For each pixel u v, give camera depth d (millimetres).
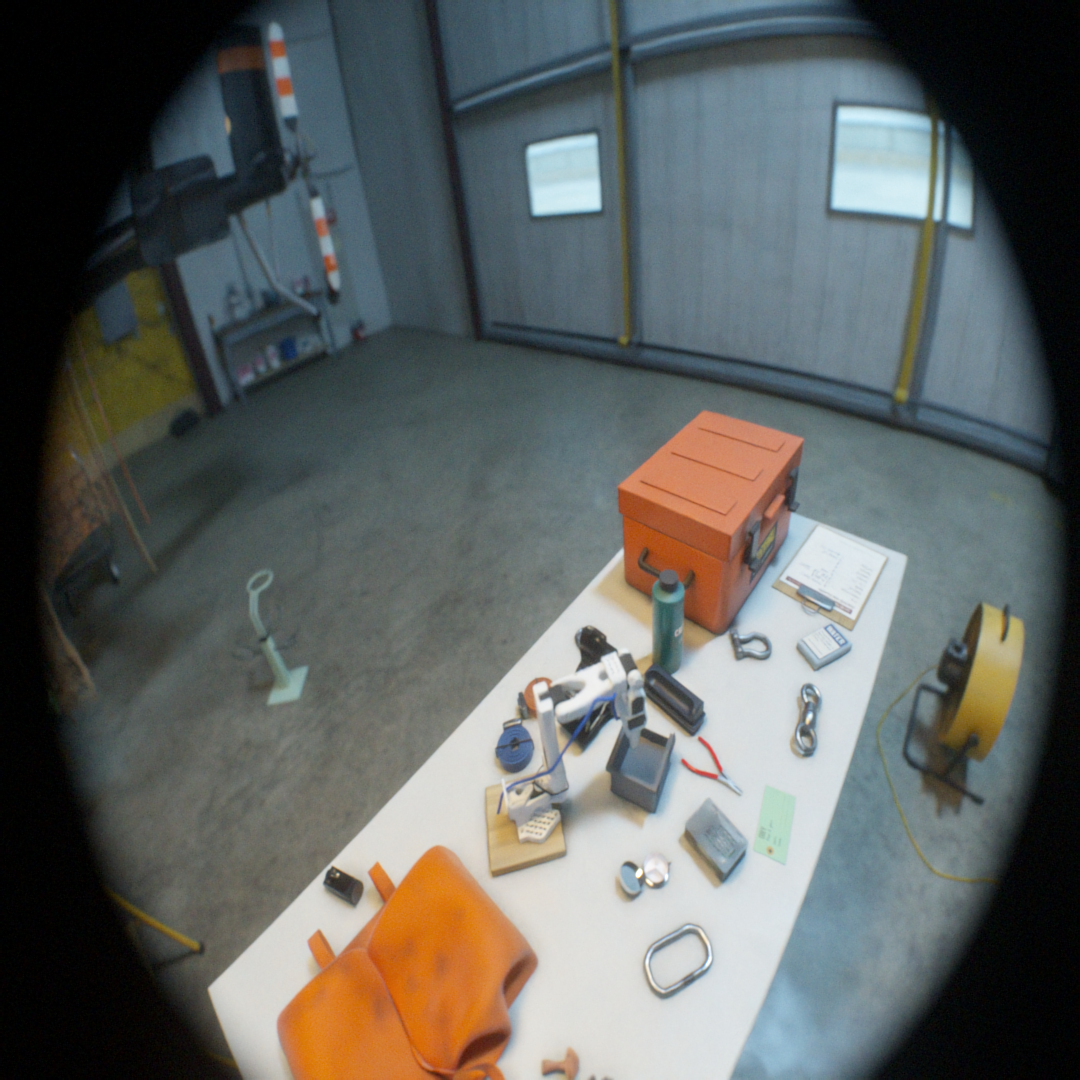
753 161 3729
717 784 910
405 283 8128
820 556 1316
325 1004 627
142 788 2176
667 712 1034
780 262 3925
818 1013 1279
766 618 1192
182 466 5456
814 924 1463
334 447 4984
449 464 4281
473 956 669
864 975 1317
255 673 2700
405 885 756
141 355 5997
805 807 846
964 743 1543
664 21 3694
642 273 4934
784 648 1117
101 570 3929
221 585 3423
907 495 3029
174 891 1780
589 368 5565
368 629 2847
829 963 1370
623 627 1242
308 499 4206
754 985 665
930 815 1615
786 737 954
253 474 4843
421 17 5457
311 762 2215
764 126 3544
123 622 3268
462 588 2999
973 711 1479
